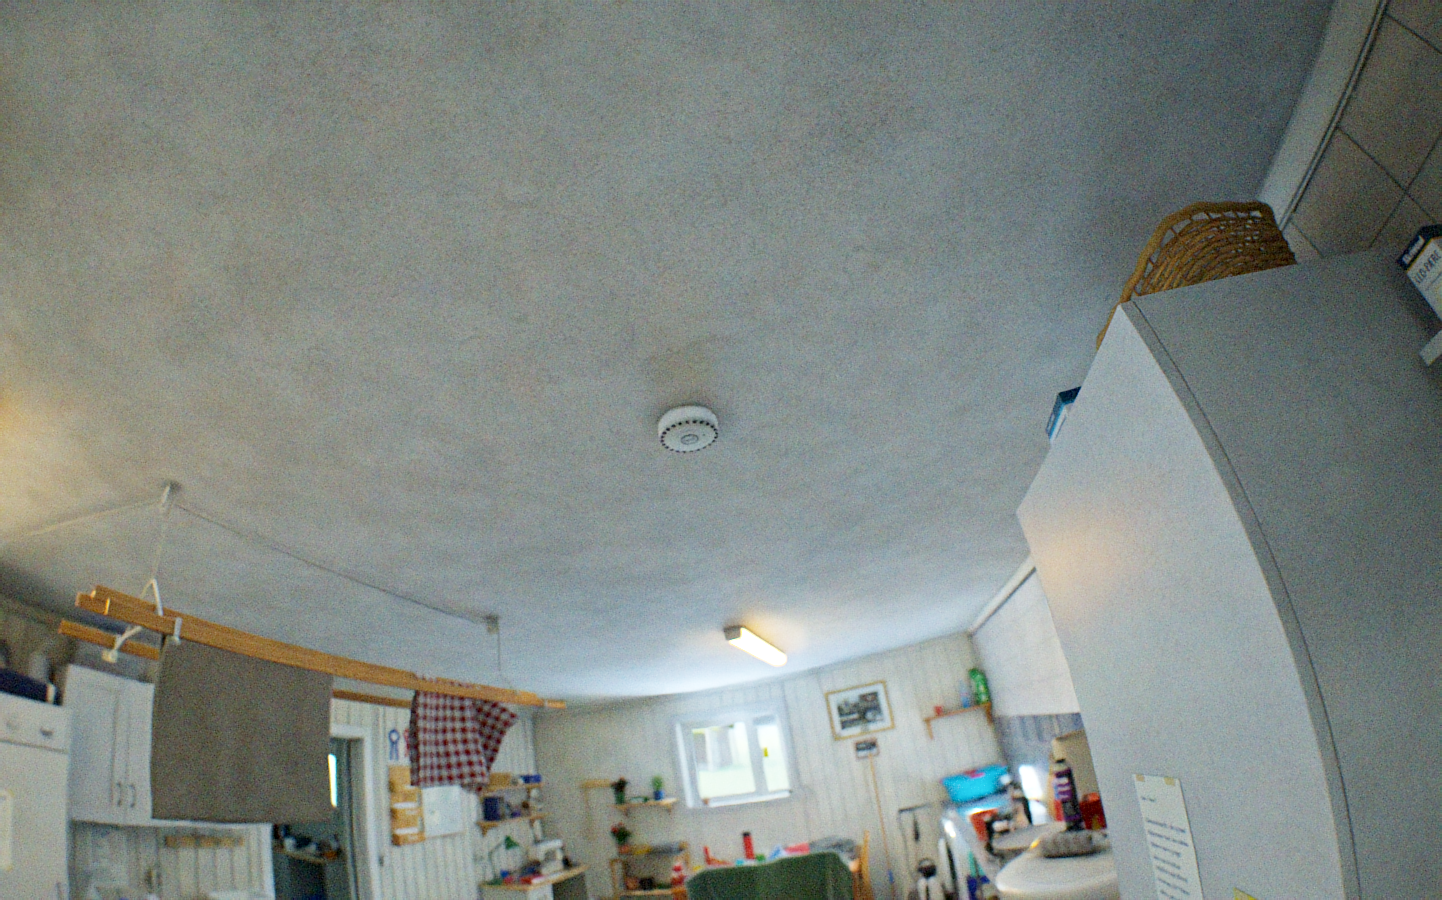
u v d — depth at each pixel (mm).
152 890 1279
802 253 707
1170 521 460
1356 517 305
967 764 4139
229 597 1473
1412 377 320
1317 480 331
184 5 242
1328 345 368
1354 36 308
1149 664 541
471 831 3881
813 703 4733
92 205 351
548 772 5044
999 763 4062
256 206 458
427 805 3539
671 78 466
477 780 1403
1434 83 233
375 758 3261
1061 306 864
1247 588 346
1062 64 465
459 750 1429
